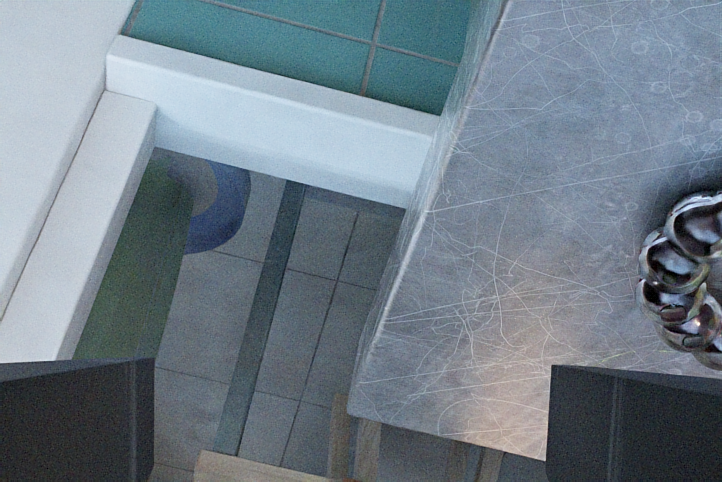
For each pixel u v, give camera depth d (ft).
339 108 2.936
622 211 1.246
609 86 1.106
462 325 1.464
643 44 1.059
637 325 1.406
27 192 2.632
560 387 0.317
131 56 2.898
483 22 1.156
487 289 1.395
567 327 1.432
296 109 2.927
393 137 2.955
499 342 1.481
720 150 1.151
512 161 1.210
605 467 0.278
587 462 0.292
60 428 0.248
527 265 1.346
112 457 0.286
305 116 2.943
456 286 1.400
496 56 1.098
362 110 2.949
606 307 1.387
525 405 1.594
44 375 0.237
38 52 2.908
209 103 2.959
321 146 3.024
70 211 2.712
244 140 3.051
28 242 2.580
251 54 3.062
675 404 0.236
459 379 1.567
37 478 0.235
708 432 0.220
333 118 2.933
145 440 0.316
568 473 0.308
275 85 2.940
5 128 2.734
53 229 2.670
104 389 0.278
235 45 3.071
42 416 0.236
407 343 1.516
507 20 1.062
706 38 1.043
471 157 1.215
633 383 0.260
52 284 2.577
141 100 2.976
